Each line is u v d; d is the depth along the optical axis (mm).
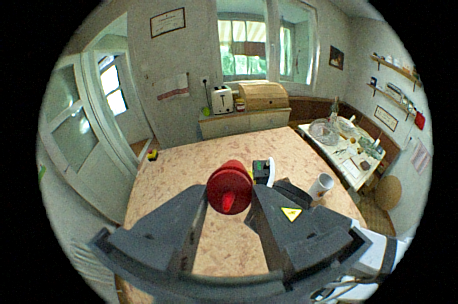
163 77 780
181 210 61
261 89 856
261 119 934
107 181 787
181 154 746
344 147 630
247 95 832
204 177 594
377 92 566
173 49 640
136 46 473
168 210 59
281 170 594
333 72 975
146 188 532
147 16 298
